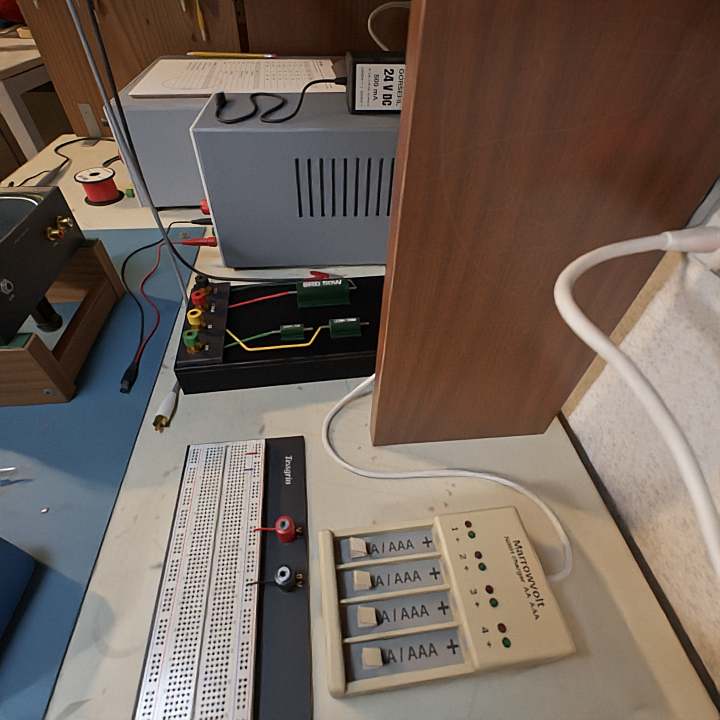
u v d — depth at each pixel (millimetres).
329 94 453
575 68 139
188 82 545
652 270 208
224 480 282
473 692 211
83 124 778
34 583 241
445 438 313
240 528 257
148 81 545
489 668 192
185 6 668
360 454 308
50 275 339
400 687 204
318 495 285
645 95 147
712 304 212
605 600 242
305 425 326
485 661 192
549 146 158
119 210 580
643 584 248
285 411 335
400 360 242
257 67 622
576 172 166
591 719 204
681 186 175
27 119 923
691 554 232
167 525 268
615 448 288
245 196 409
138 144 505
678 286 231
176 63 630
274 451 305
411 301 209
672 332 237
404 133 155
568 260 199
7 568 225
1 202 360
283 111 403
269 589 240
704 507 117
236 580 236
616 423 286
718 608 217
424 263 192
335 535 238
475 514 242
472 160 159
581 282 210
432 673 193
